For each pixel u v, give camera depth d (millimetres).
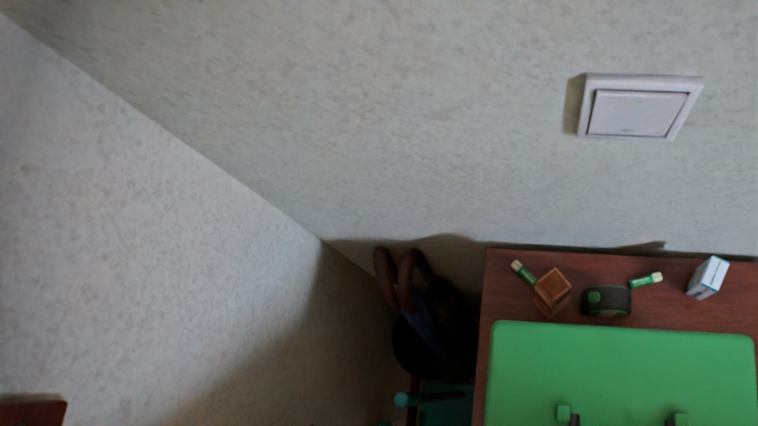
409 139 483
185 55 375
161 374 508
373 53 359
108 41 365
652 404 525
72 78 397
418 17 320
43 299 383
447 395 1207
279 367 744
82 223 412
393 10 316
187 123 481
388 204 667
